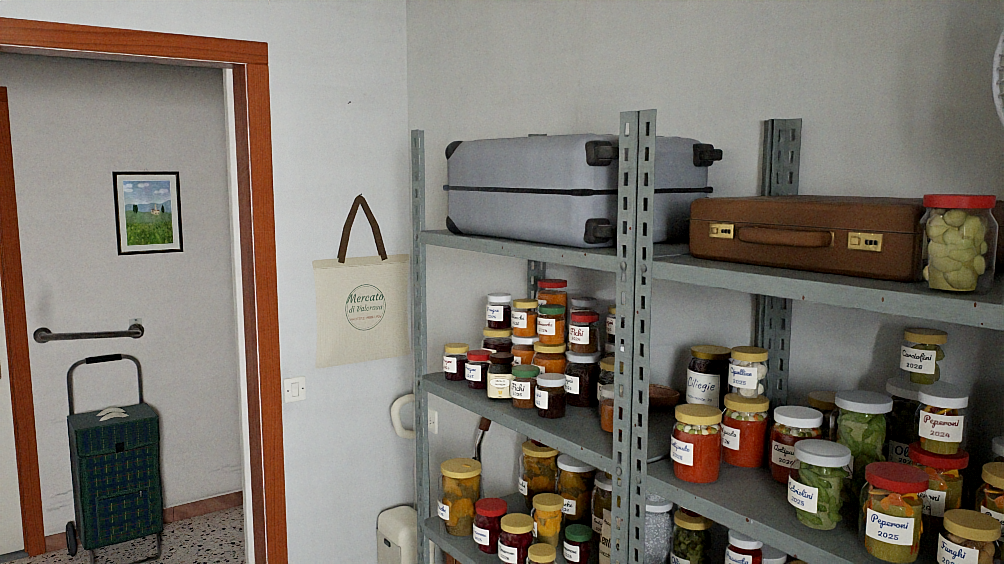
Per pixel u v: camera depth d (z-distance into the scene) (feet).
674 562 5.395
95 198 12.121
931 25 4.144
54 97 11.654
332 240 8.432
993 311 2.808
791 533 3.604
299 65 8.008
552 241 4.945
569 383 5.489
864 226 3.423
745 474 4.305
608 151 4.509
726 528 5.541
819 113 4.707
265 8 7.747
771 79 4.957
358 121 8.450
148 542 12.599
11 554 12.195
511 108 7.203
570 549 5.706
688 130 5.534
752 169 5.126
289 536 8.531
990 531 3.024
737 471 4.348
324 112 8.218
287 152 8.038
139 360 12.758
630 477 4.449
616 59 6.056
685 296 5.679
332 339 8.465
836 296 3.300
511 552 5.607
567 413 5.388
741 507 3.883
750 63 5.074
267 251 7.987
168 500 13.277
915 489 3.237
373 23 8.423
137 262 12.574
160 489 11.953
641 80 5.861
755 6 5.009
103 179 12.156
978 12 3.955
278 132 7.961
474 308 7.980
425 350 6.408
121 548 12.399
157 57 7.231
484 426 7.604
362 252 8.652
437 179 8.370
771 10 4.917
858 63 4.486
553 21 6.626
